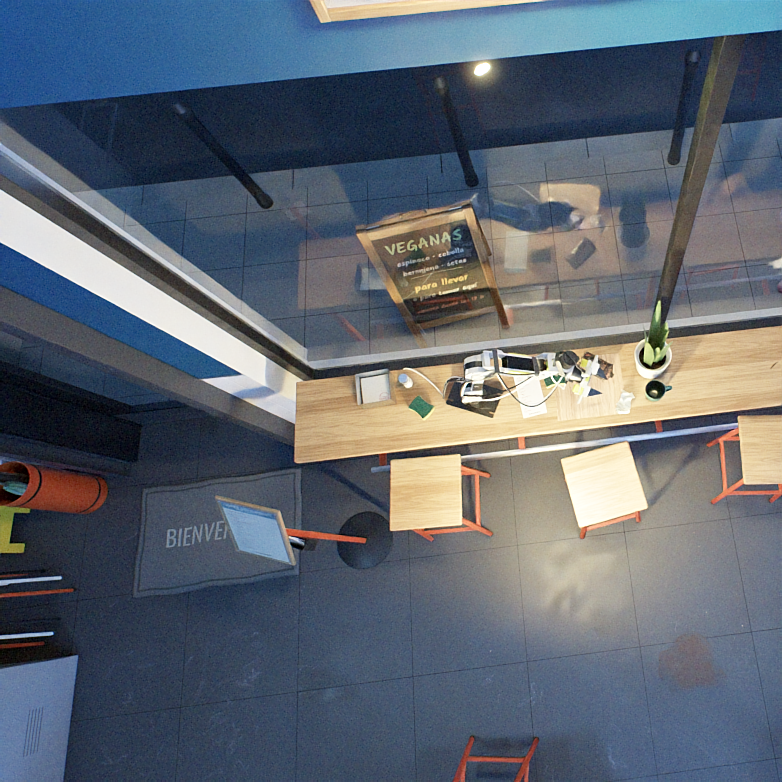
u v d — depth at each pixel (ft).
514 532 11.102
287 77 3.592
